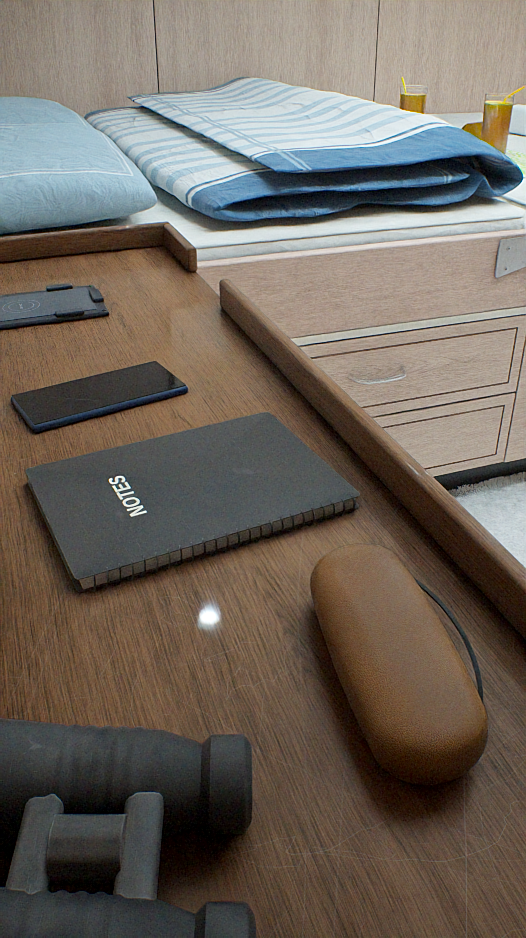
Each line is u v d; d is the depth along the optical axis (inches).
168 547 19.87
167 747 12.96
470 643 17.52
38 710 15.88
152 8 89.43
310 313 52.18
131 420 26.83
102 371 30.36
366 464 24.01
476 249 54.17
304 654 17.26
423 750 13.57
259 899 12.48
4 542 20.83
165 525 20.70
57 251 43.69
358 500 22.54
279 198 53.41
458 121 98.01
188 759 12.91
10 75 87.87
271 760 14.84
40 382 29.52
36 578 19.53
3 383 29.47
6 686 16.44
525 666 16.89
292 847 13.27
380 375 56.71
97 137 56.65
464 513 19.54
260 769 14.66
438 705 14.07
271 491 22.10
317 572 17.82
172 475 22.85
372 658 15.19
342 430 25.27
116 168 49.54
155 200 49.35
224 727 15.52
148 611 18.48
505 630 17.87
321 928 12.06
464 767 13.85
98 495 21.95
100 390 28.11
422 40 102.15
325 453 24.85
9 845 12.62
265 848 13.26
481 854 13.12
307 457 23.72
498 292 56.67
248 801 12.66
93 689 16.38
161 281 39.99
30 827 11.78
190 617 18.30
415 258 52.85
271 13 94.15
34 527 21.42
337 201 53.21
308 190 50.88
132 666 16.95
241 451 24.05
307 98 72.40
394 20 99.60
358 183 52.34
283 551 20.48
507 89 109.80
